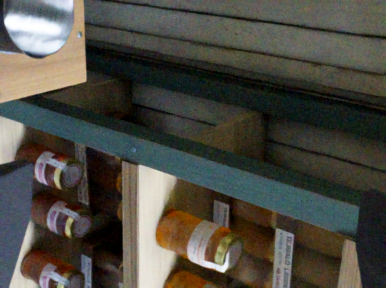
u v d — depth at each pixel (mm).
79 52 668
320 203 665
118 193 1250
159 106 1319
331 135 1072
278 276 998
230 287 1195
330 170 1095
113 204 1238
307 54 1056
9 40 464
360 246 109
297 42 1061
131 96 1359
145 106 1348
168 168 800
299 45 1060
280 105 1070
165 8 1231
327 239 917
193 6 1182
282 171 721
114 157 1188
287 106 1061
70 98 1199
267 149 1170
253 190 720
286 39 1073
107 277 1342
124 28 1317
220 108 1214
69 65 661
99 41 1367
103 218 1387
